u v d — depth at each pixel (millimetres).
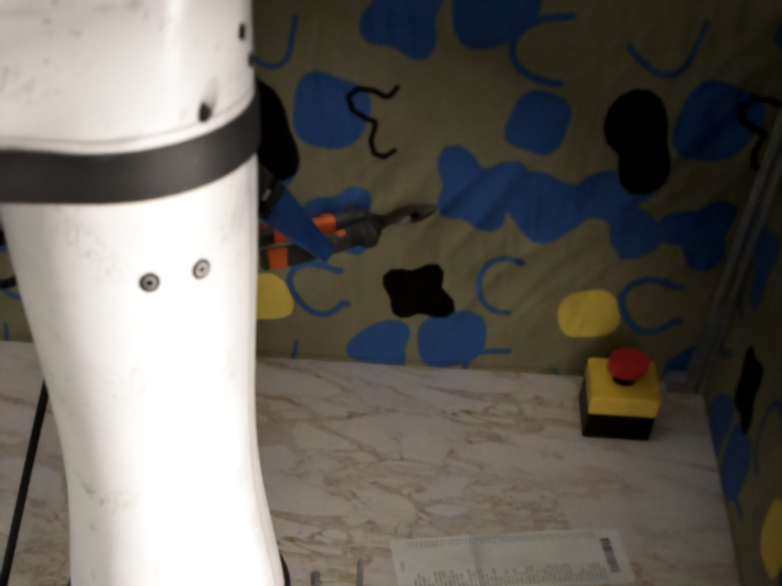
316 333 1176
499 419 1123
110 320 400
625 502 1034
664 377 1147
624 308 1090
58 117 345
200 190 373
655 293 1071
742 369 1010
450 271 1089
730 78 903
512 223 1037
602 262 1054
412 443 1105
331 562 1001
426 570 988
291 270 1118
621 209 1009
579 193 1003
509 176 1001
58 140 351
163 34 331
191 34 336
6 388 1197
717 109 924
